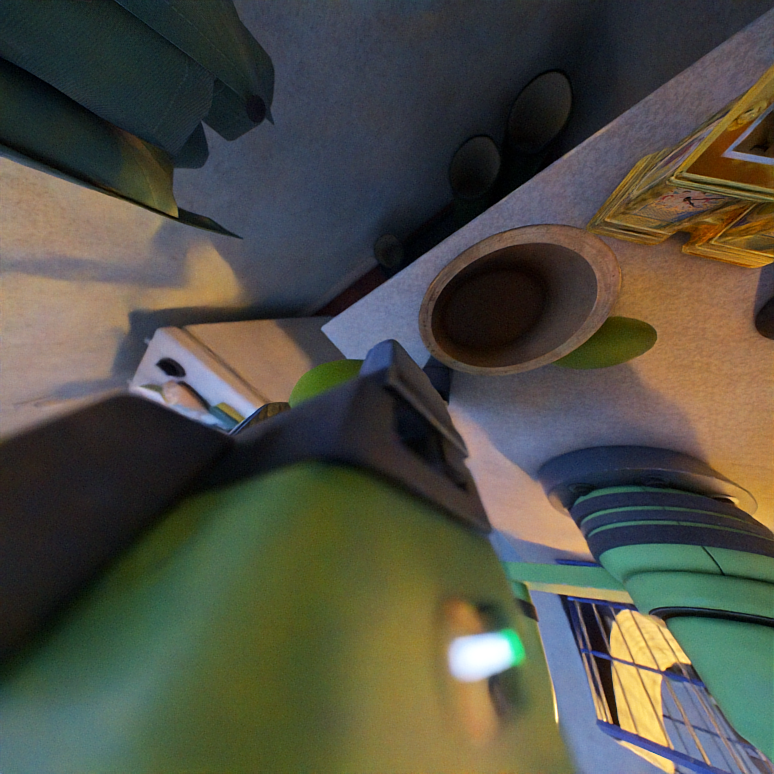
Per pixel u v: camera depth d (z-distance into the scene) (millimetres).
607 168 140
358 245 737
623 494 219
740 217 126
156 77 125
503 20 314
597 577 229
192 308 621
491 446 321
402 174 514
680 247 151
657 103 122
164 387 592
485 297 204
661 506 199
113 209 304
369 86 312
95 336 536
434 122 421
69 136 126
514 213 166
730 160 88
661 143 129
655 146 130
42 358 520
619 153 135
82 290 400
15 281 331
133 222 332
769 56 106
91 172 141
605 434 254
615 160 137
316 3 221
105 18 104
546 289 177
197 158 253
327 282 909
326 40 249
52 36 99
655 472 218
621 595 217
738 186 91
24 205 258
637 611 349
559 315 158
